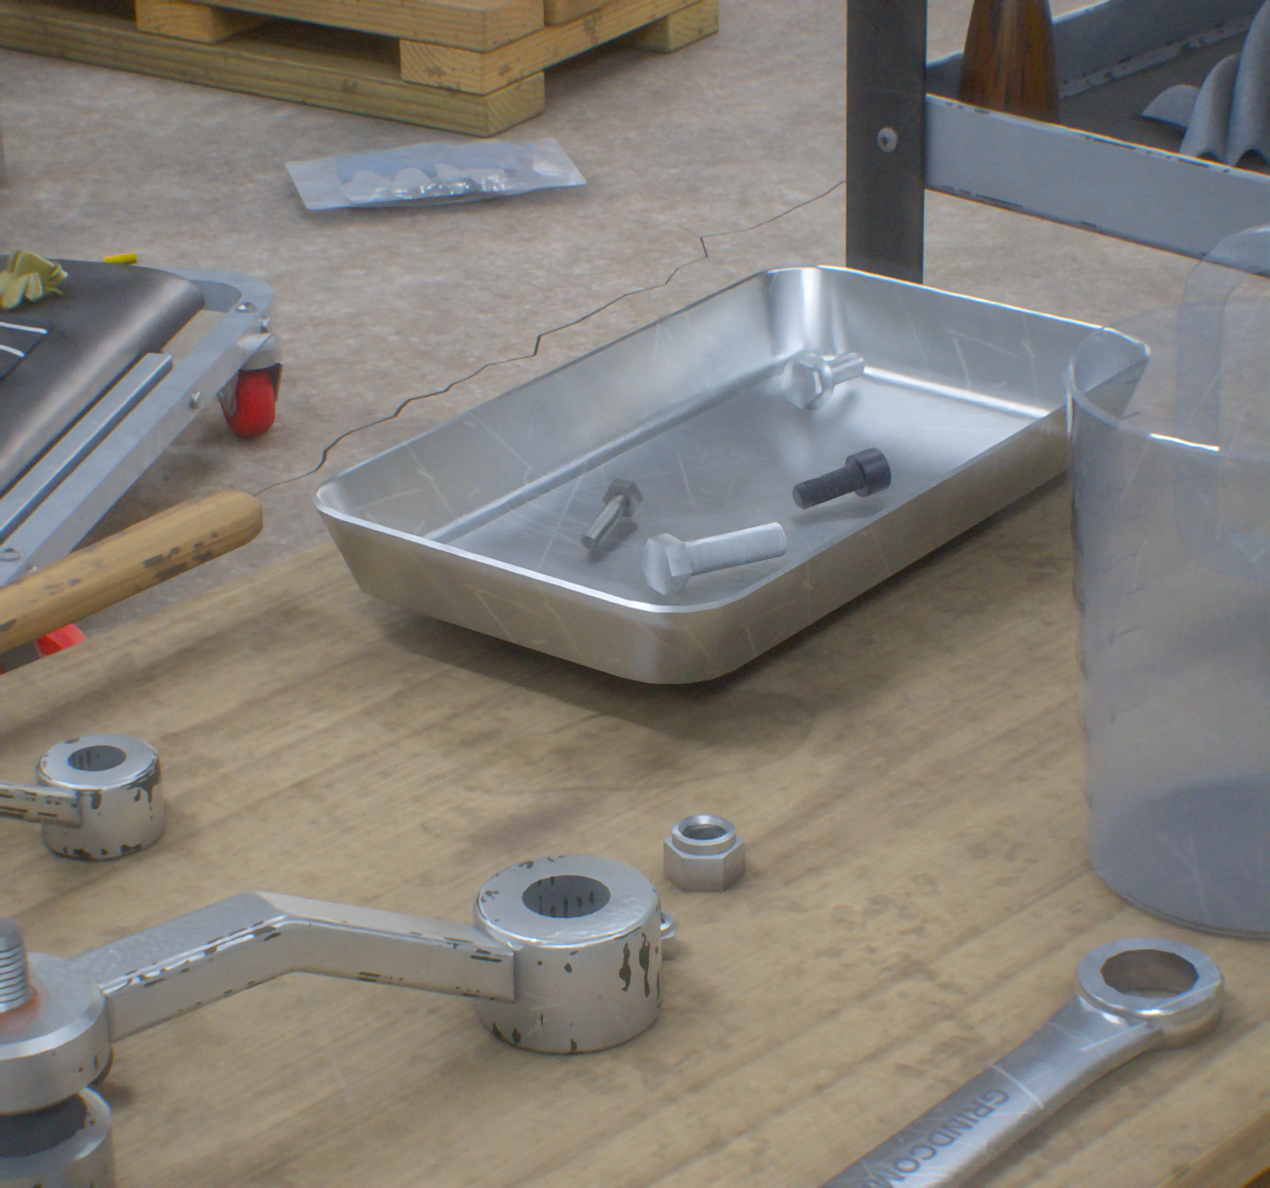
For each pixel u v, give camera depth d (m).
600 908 0.827
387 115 3.196
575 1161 0.773
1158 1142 0.776
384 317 2.750
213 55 3.283
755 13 3.485
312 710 0.971
